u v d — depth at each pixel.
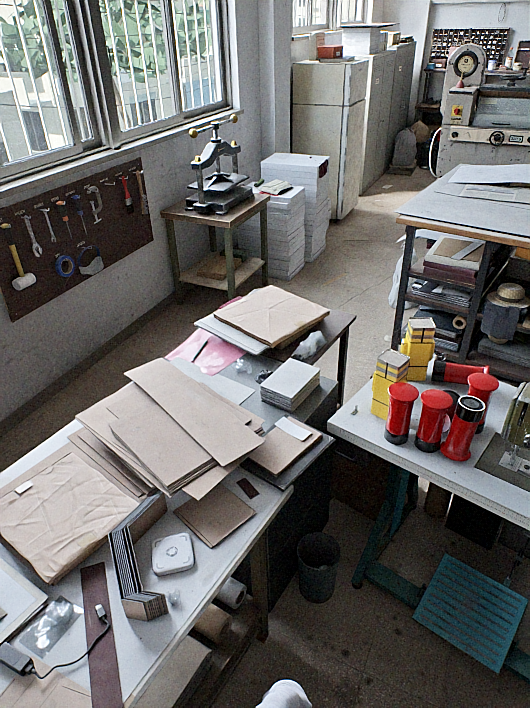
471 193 2.981
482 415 1.381
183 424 1.454
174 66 3.392
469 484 1.384
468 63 4.637
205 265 3.800
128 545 1.169
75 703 0.960
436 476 1.424
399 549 2.086
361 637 1.798
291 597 1.925
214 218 3.315
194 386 1.599
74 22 2.647
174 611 1.107
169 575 1.177
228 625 1.589
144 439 1.418
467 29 6.743
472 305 2.799
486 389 1.441
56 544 1.196
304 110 4.772
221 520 1.292
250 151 4.457
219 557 1.213
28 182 2.466
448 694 1.643
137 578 1.173
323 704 1.627
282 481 1.381
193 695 1.458
